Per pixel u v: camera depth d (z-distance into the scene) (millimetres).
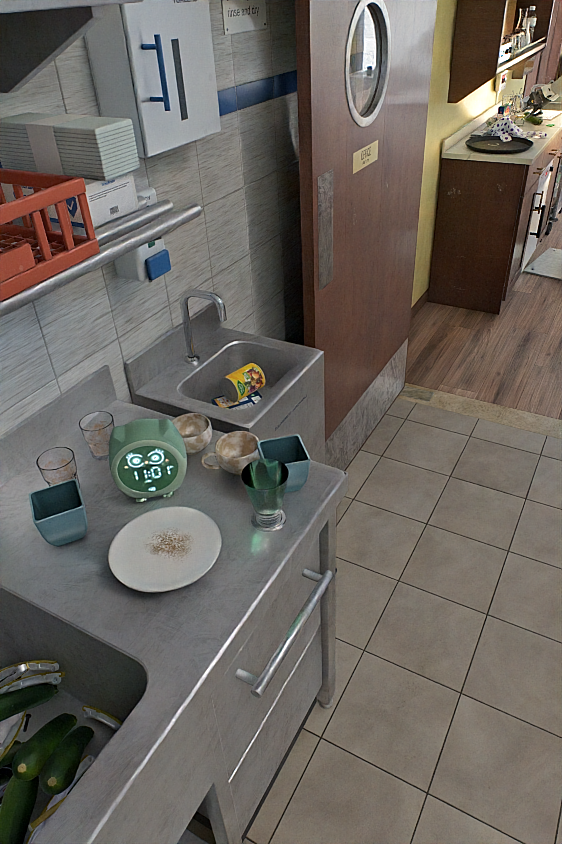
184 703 866
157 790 872
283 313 2221
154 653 934
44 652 1109
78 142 934
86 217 840
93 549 1113
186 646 941
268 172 1893
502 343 3419
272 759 1435
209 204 1673
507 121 3556
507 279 3567
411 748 1656
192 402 1520
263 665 1219
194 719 921
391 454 2672
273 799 1567
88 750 1068
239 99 1671
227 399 1697
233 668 1087
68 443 1376
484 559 2175
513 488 2465
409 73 2087
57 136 947
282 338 2265
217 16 1509
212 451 1331
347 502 2439
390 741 1673
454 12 3012
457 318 3688
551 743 1651
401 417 2891
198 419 1349
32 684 1112
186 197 1579
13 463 1278
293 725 1519
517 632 1930
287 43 1806
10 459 1269
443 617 1987
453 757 1632
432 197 3470
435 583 2098
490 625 1955
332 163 1749
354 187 1926
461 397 3005
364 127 1878
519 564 2150
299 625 1176
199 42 1304
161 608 1001
